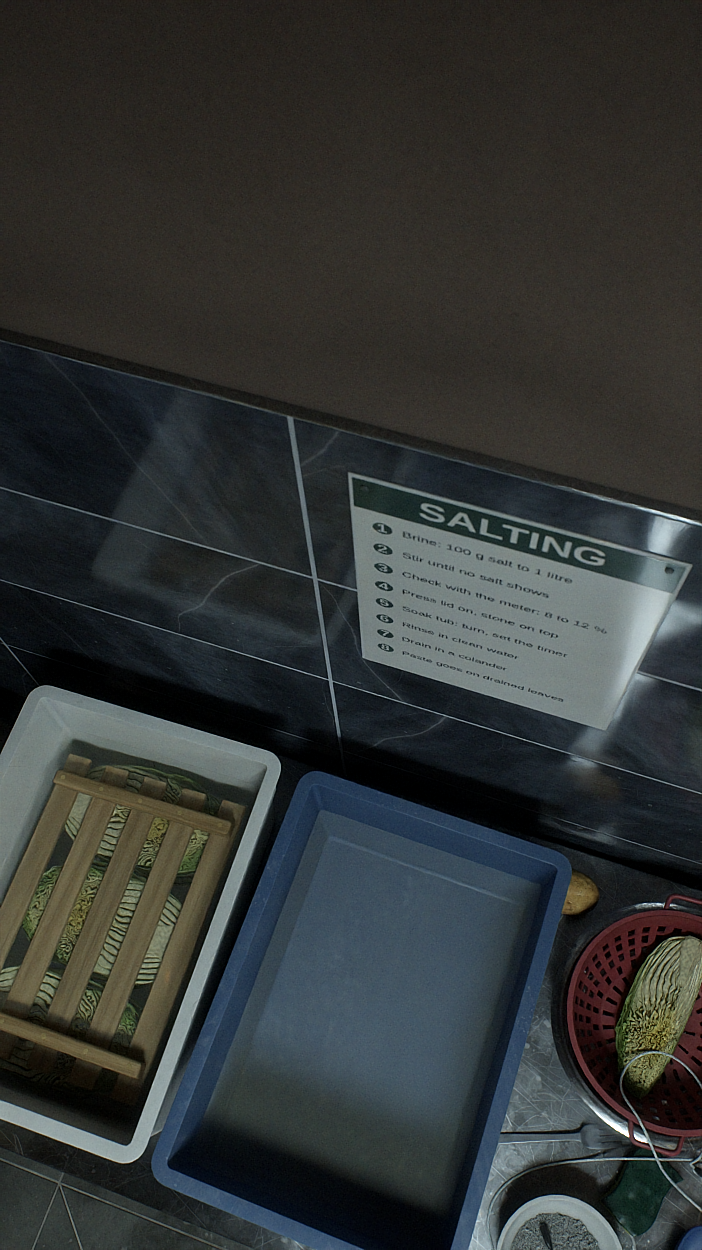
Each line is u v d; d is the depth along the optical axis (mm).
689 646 1059
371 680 1431
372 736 1643
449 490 950
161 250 806
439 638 1232
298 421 932
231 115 668
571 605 1058
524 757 1501
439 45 578
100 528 1280
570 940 1716
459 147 633
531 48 562
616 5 527
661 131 580
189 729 1599
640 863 1770
